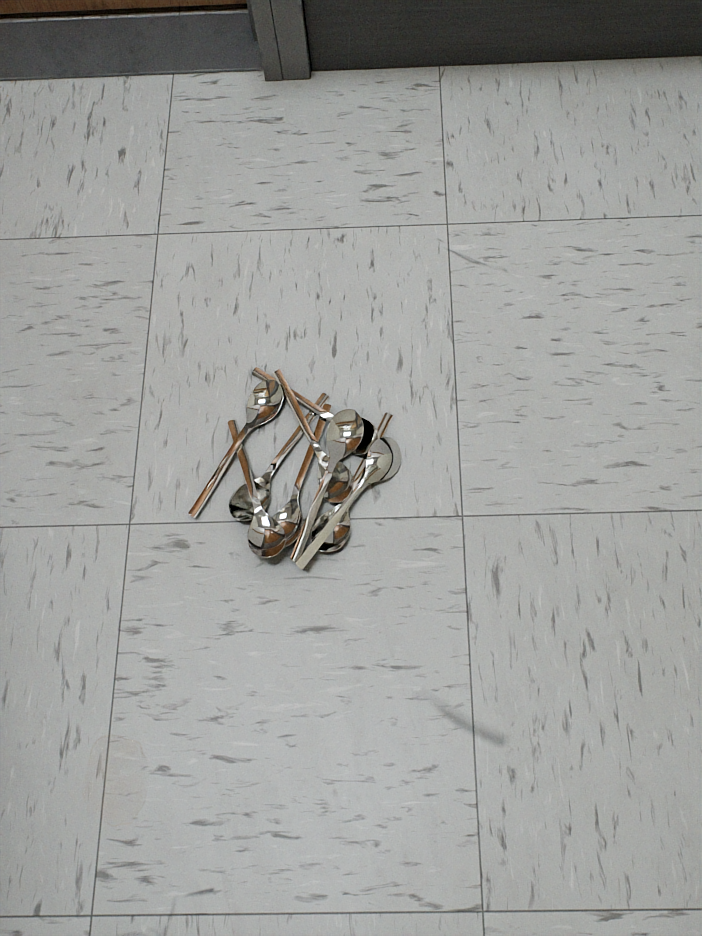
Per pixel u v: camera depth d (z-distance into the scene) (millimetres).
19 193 896
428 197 875
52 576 743
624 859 645
